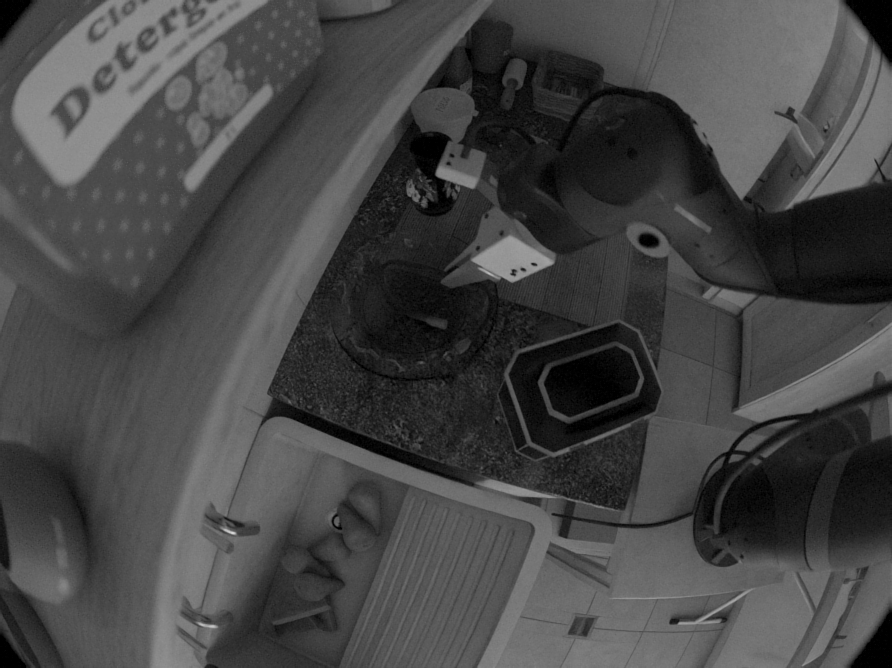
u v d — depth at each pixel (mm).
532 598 1251
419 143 637
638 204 261
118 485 118
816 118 1134
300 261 163
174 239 138
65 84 52
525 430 495
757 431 1420
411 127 844
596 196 281
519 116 855
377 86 190
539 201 323
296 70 163
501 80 915
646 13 656
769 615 827
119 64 69
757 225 250
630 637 1144
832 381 883
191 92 109
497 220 419
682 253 302
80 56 50
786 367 1105
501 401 609
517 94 891
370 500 783
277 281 150
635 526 560
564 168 306
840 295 197
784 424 1338
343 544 756
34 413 127
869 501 107
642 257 710
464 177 339
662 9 624
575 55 892
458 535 667
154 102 95
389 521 824
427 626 591
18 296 156
